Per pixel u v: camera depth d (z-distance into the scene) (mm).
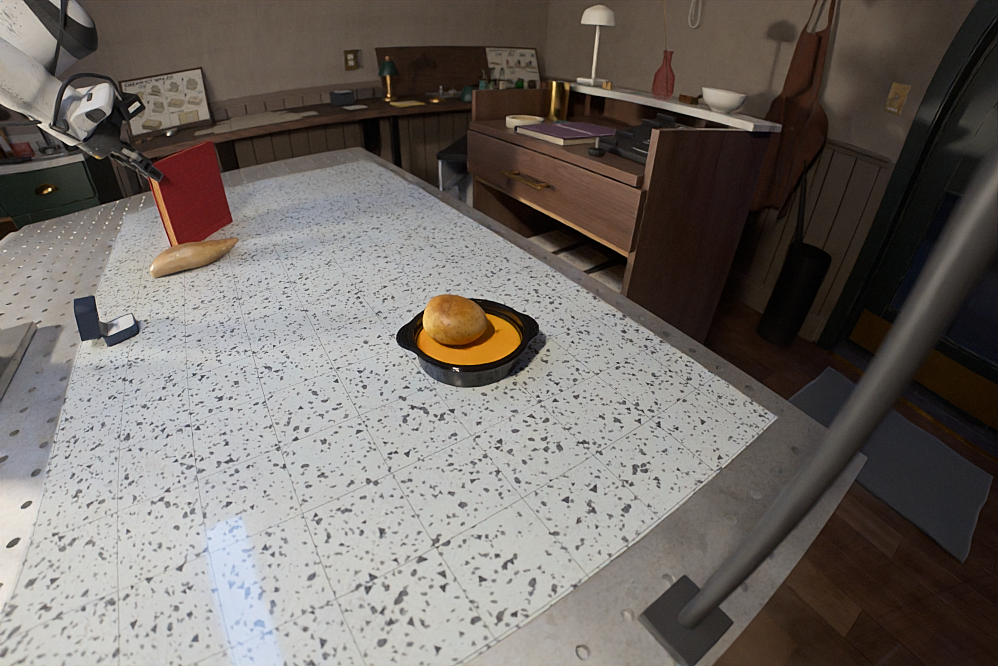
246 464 431
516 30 2725
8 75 455
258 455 442
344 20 2146
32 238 982
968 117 1273
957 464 1342
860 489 1292
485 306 635
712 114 931
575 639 313
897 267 1690
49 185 1415
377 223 976
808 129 1597
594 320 676
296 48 2098
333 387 535
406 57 2432
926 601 951
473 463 451
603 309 703
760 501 417
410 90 2495
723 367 596
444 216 1018
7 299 699
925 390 1705
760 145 935
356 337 621
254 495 402
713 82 2000
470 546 375
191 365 555
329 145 2518
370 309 682
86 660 254
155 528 356
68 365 542
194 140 1602
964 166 1330
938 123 1287
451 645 305
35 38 483
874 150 1477
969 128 1281
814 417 1577
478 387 545
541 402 527
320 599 326
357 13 2160
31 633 264
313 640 298
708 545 379
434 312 537
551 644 310
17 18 466
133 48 1643
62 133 535
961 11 1106
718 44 1887
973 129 1272
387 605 328
